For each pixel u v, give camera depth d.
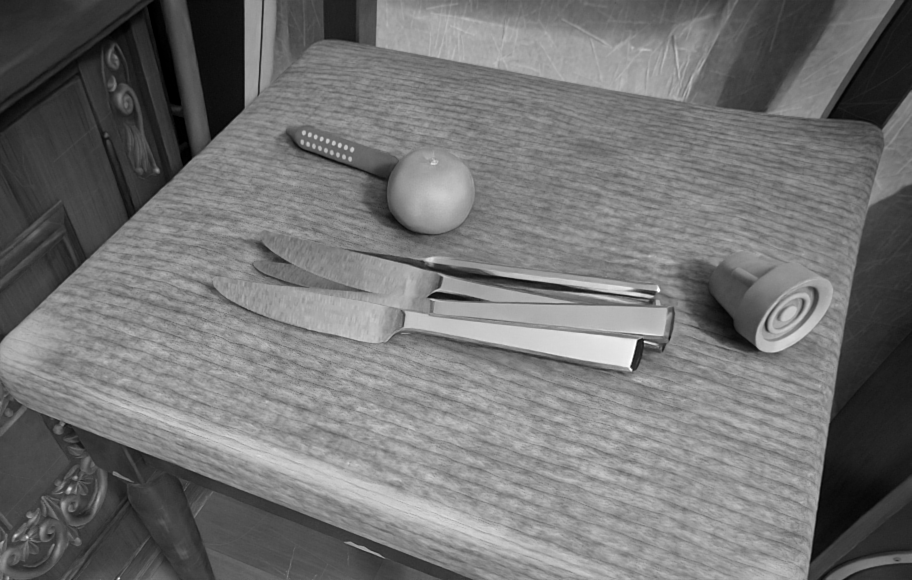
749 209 0.420
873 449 0.596
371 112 0.495
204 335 0.377
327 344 0.371
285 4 0.683
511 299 0.365
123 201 0.579
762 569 0.298
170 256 0.412
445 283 0.371
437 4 0.625
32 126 0.478
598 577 0.297
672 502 0.314
